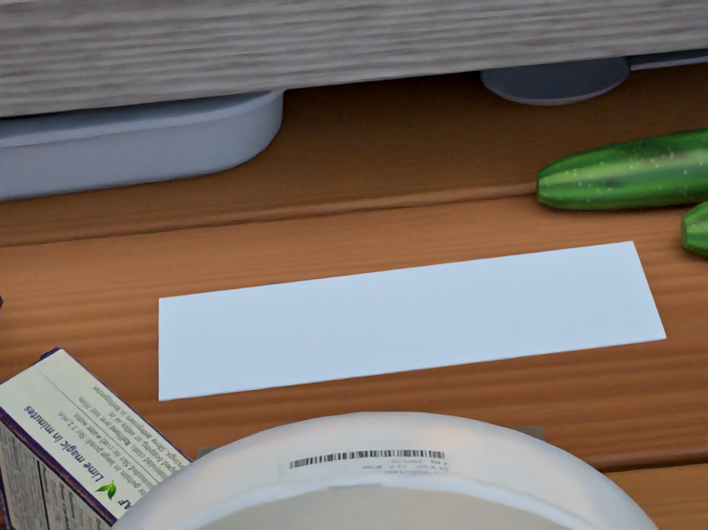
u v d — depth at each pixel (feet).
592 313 1.894
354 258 2.007
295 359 1.872
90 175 2.121
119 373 1.881
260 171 2.159
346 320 1.917
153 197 2.133
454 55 1.895
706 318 1.877
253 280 1.989
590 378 1.817
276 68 1.892
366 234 2.041
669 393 1.790
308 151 2.185
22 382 1.488
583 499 0.620
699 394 1.785
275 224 2.070
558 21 1.879
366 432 0.639
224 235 2.061
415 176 2.125
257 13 1.855
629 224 2.017
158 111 2.058
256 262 2.015
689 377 1.806
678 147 1.997
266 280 1.988
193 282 1.995
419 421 0.652
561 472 0.635
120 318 1.954
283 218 2.096
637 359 1.834
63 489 1.408
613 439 1.744
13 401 1.471
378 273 1.977
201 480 0.636
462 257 1.993
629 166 1.995
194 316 1.942
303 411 1.811
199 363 1.879
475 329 1.888
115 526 0.660
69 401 1.466
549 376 1.824
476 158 2.145
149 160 2.118
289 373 1.855
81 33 1.857
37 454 1.423
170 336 1.918
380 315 1.919
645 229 2.008
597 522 0.607
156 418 1.820
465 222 2.045
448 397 1.811
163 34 1.863
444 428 0.646
